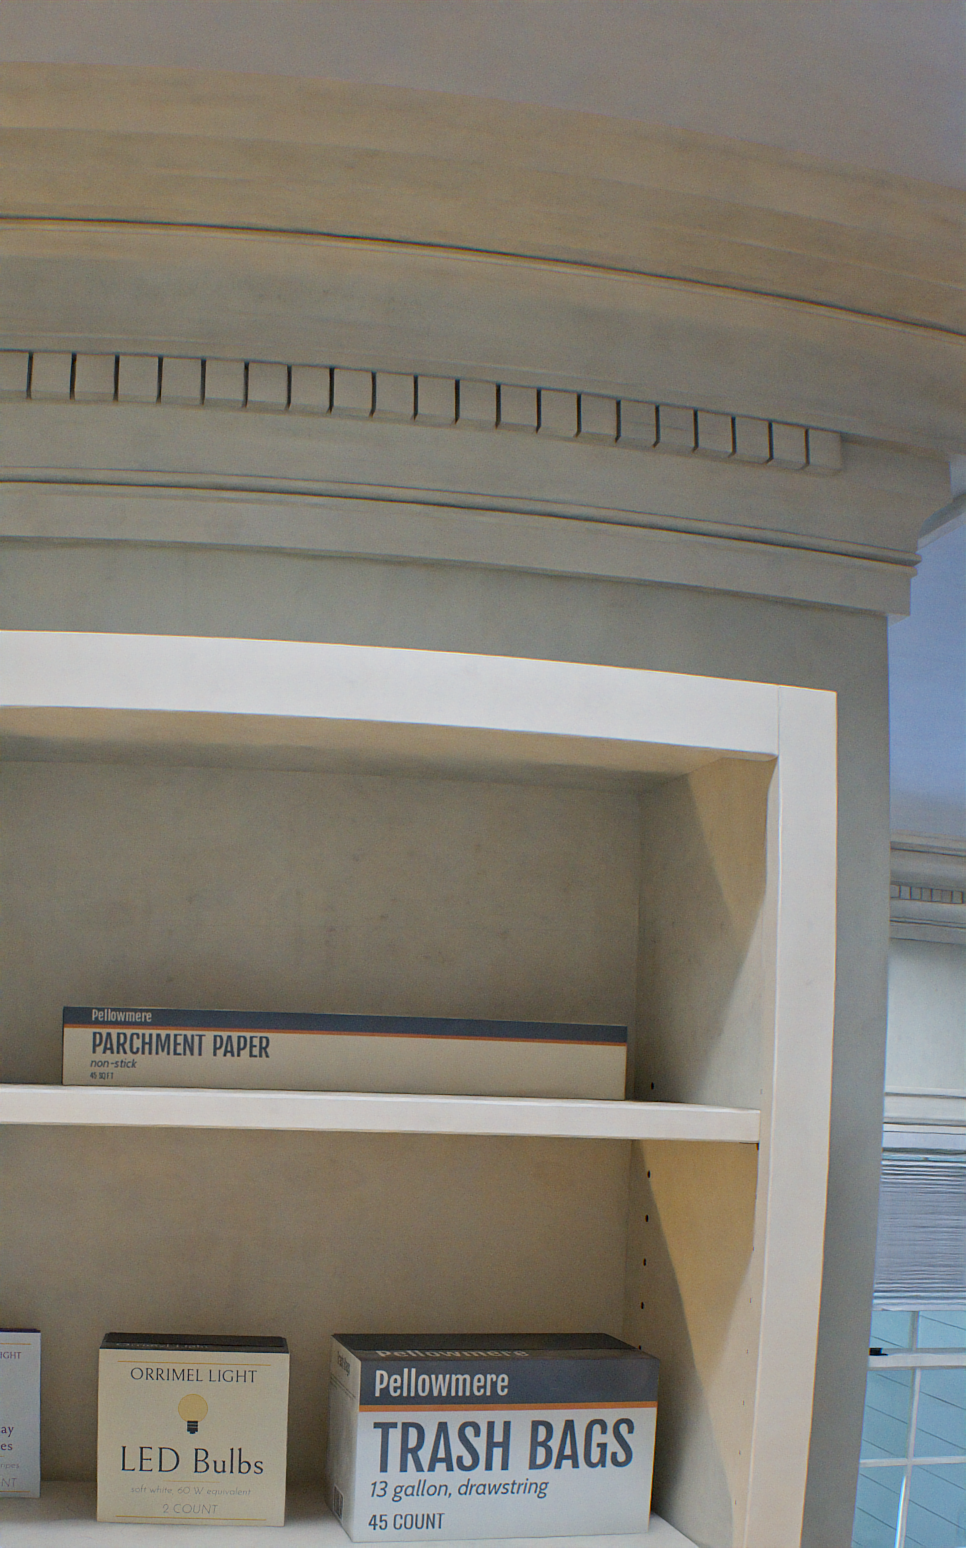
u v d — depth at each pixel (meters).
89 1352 1.185
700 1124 0.932
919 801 3.249
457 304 1.065
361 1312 1.202
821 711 0.893
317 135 0.896
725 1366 1.022
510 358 1.095
